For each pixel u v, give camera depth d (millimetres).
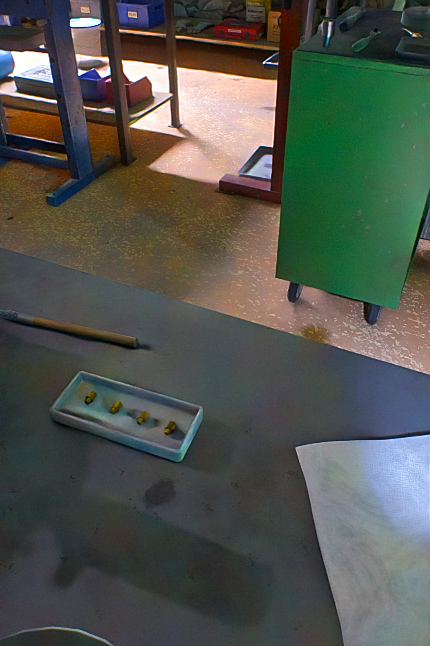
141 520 386
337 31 1536
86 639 294
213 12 4470
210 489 405
